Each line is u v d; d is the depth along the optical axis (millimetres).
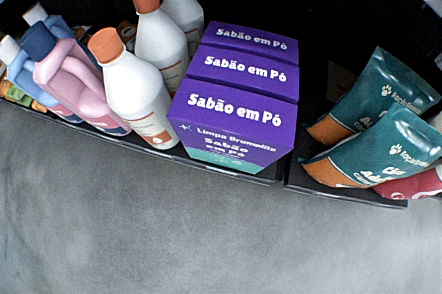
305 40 458
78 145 540
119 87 179
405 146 135
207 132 199
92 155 530
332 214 473
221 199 494
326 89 433
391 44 311
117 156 530
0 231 397
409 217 443
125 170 517
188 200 493
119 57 153
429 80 293
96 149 536
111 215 473
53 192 485
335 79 442
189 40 298
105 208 479
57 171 509
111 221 467
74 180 502
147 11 174
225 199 494
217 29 228
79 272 402
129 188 500
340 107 267
